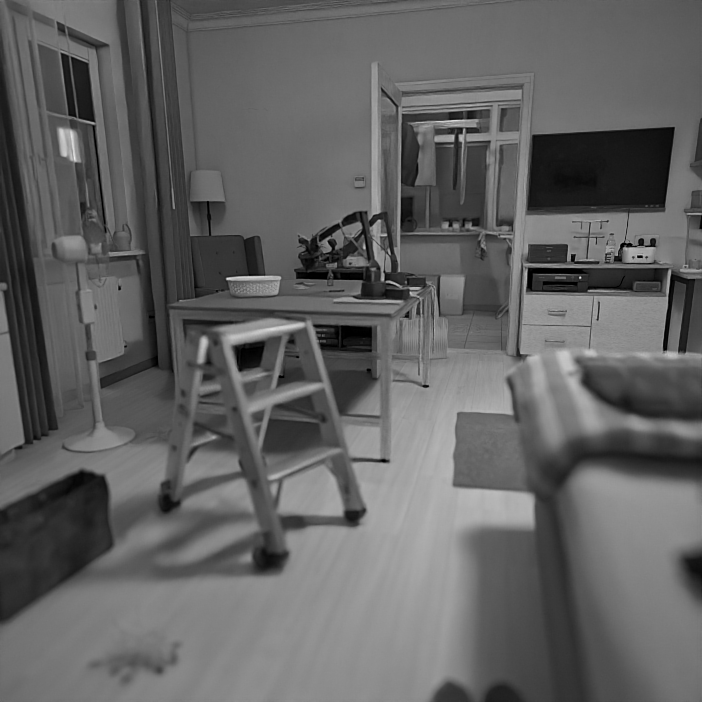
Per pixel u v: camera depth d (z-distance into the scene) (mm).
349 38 4728
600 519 1028
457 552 2054
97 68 4124
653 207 4423
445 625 1690
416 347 4827
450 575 1923
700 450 1200
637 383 1453
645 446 1228
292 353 4267
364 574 1931
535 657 1571
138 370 4522
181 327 2966
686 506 1075
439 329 4835
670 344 4660
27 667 1563
